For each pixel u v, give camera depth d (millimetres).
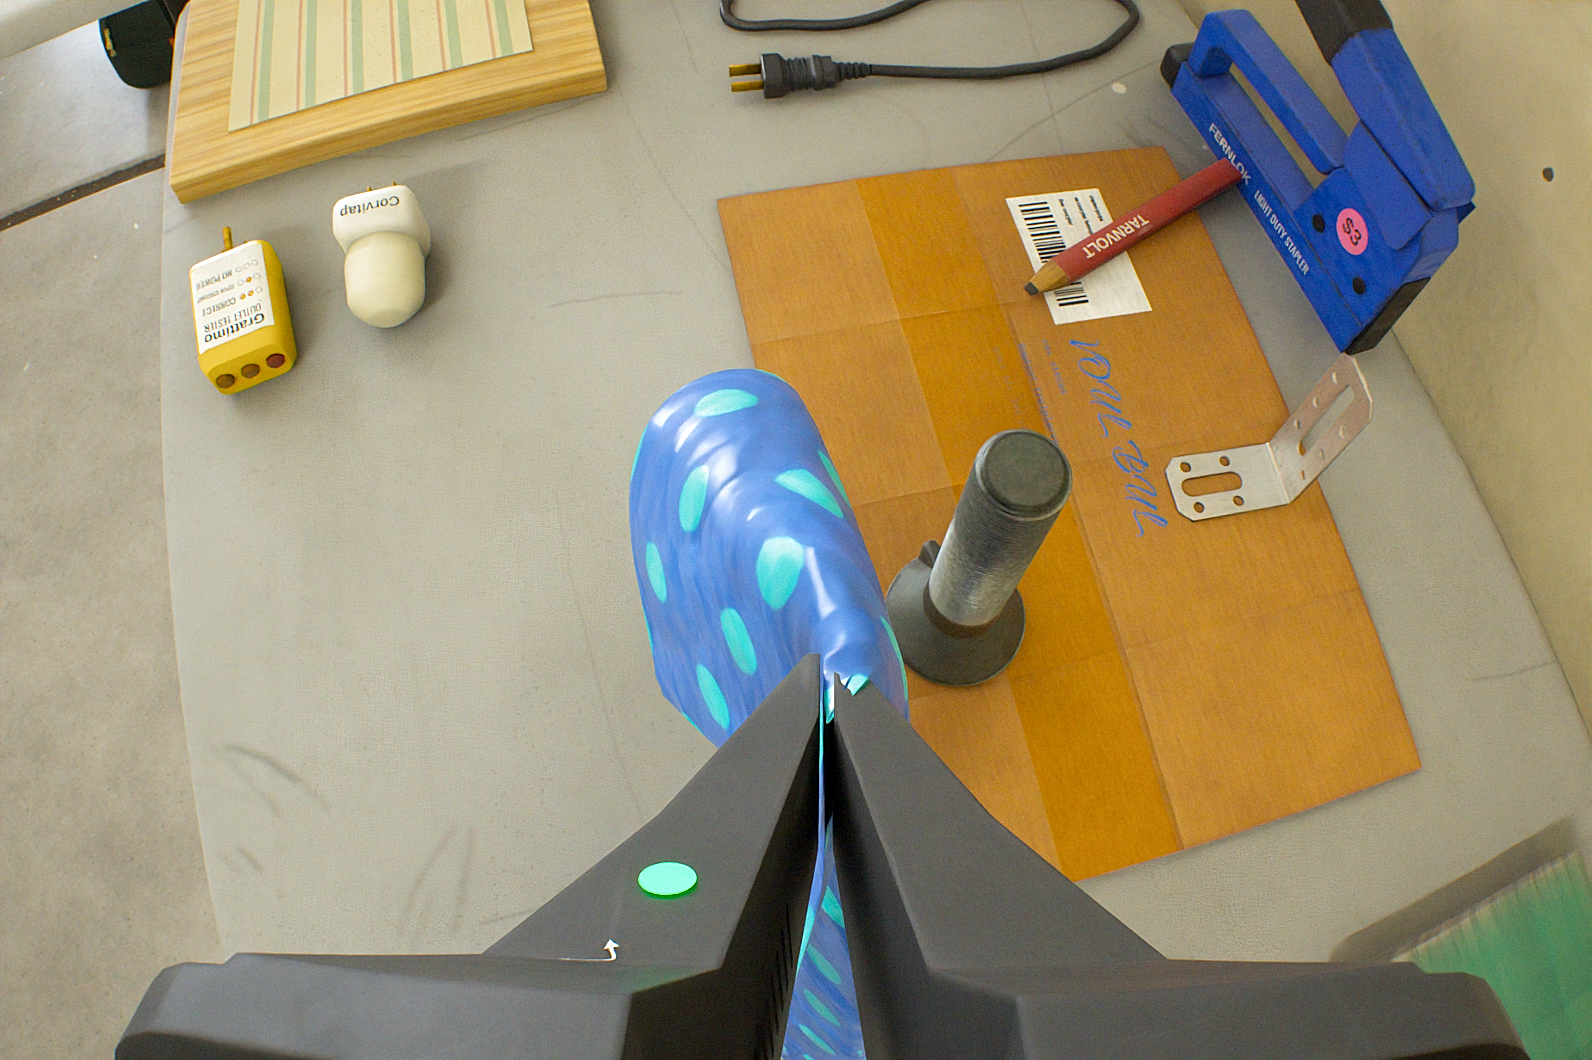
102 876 1051
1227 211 539
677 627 195
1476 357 527
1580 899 384
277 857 391
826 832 120
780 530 149
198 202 515
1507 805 420
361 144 525
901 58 569
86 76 1533
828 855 123
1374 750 425
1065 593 447
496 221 513
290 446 461
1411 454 487
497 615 436
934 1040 69
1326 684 435
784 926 97
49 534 1209
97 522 1220
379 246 459
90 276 1367
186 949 1030
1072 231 521
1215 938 397
